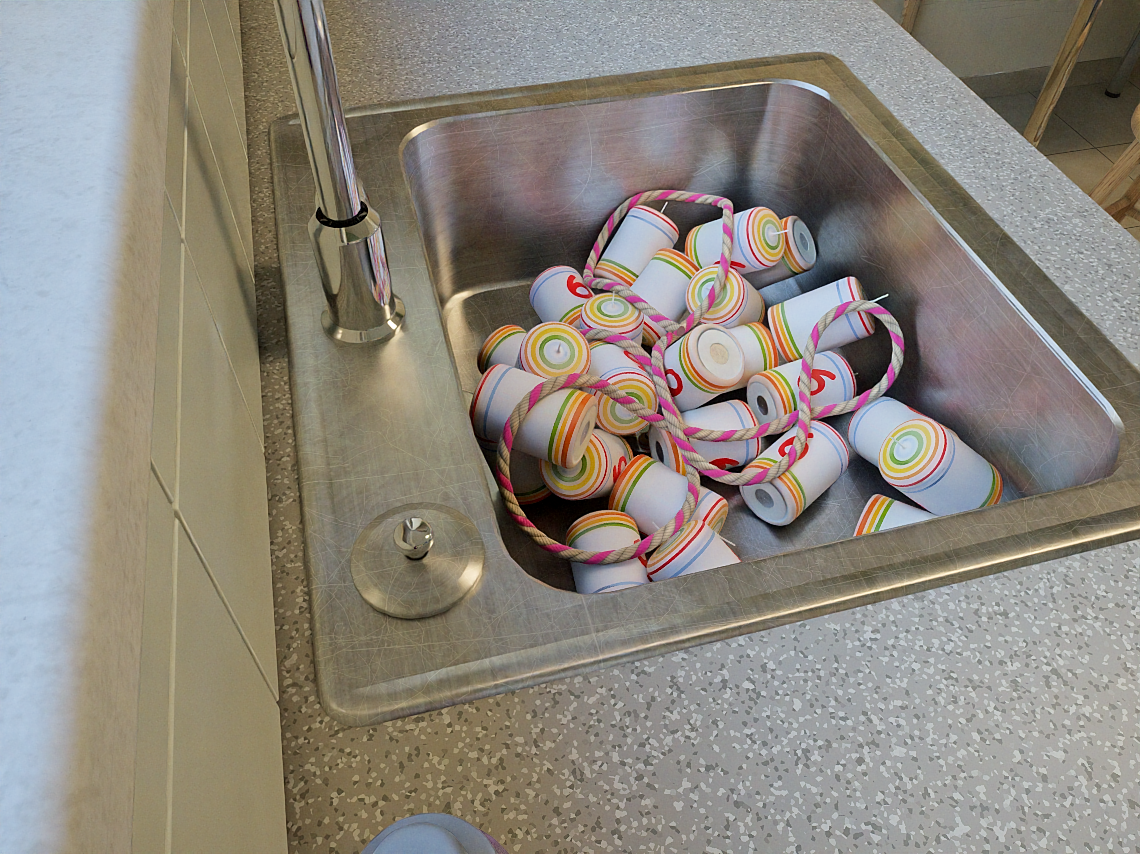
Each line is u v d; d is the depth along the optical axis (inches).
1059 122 98.64
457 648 16.80
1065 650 17.04
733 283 29.42
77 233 7.85
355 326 21.84
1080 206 26.61
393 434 20.25
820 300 28.93
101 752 5.24
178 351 13.55
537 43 32.91
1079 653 17.01
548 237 33.35
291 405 20.92
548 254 33.87
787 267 31.82
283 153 27.60
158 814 8.77
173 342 13.14
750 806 15.06
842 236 30.97
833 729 15.96
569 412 22.89
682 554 22.86
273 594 17.61
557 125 30.36
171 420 12.17
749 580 17.86
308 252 24.52
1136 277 24.46
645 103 30.64
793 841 14.71
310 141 18.58
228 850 10.95
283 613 17.34
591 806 15.03
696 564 22.86
